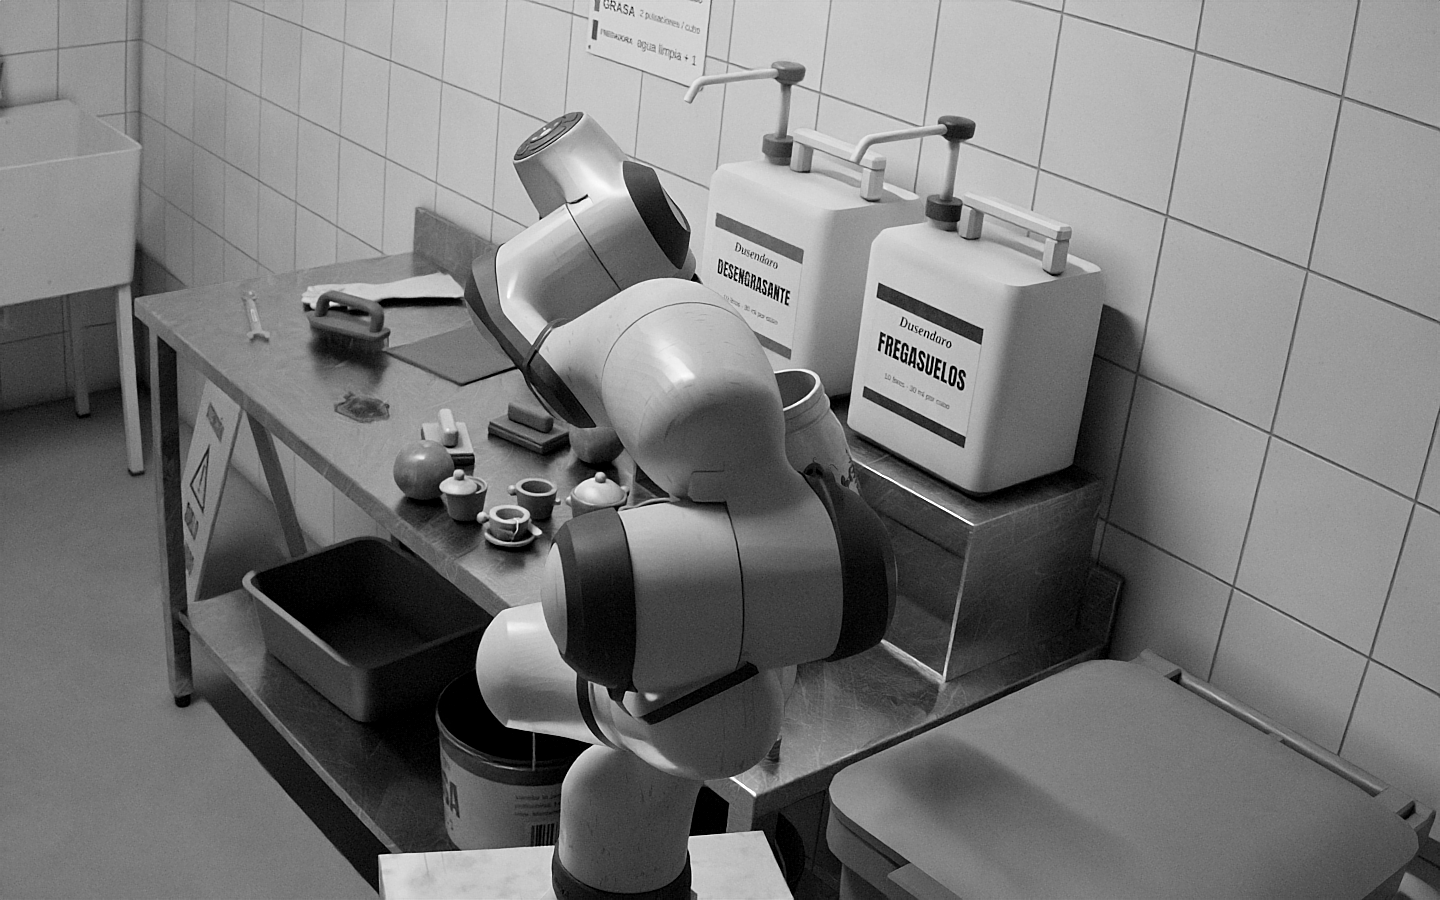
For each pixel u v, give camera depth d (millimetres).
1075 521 2045
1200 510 1977
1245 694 1975
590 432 2398
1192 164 1886
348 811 2975
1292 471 1865
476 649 2966
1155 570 2048
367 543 3170
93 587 3567
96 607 3493
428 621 3094
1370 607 1816
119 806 2883
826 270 2081
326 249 3555
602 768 1374
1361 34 1678
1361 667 1839
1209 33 1827
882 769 1697
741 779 1768
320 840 2886
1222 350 1908
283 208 3685
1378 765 1841
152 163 4270
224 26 3774
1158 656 2016
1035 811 1630
